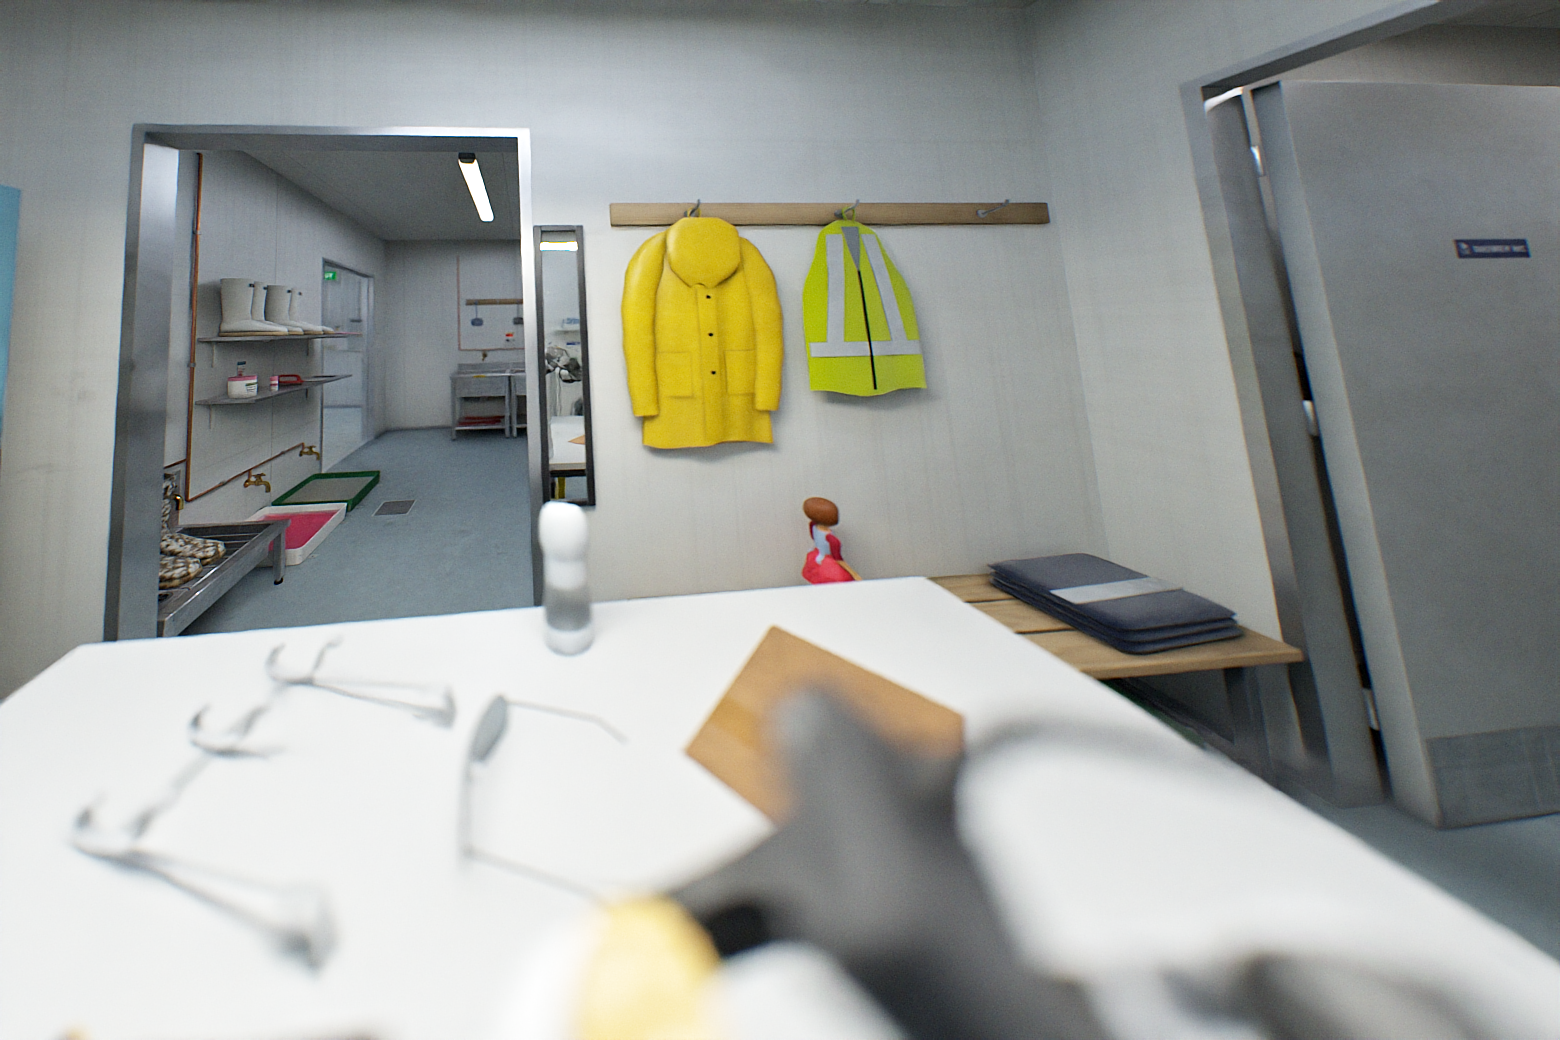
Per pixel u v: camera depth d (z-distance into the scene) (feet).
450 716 1.616
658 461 3.676
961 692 1.722
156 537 3.607
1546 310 3.111
